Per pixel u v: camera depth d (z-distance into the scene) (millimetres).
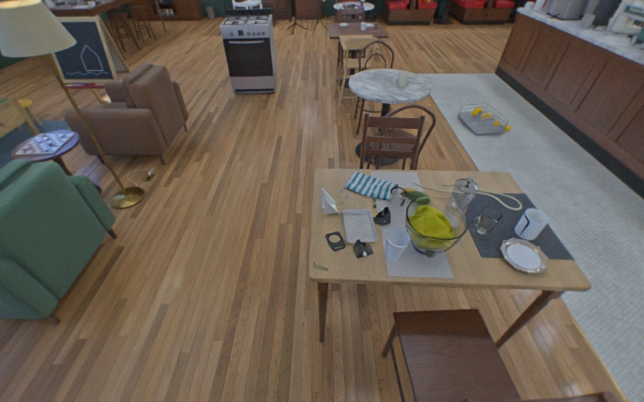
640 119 2570
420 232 1205
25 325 1808
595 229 2303
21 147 2298
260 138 3386
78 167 3022
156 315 1841
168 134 2991
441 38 6285
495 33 6510
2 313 1609
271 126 3588
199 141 3358
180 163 3045
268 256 2161
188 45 6189
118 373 1603
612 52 2805
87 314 1853
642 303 1851
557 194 2608
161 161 2999
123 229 2379
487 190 1554
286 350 1677
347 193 1553
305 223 2398
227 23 3825
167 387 1550
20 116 3280
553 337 1708
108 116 2630
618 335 1709
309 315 1826
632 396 1488
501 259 1232
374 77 2749
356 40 3288
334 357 1645
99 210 2061
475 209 1446
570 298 1883
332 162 3016
